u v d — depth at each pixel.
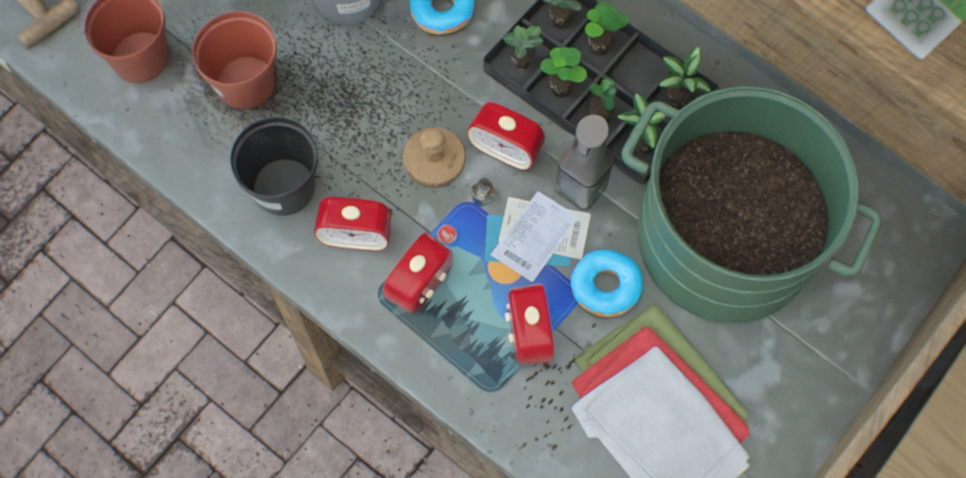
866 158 1.874
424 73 1.918
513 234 1.826
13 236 2.766
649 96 1.876
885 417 1.590
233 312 2.708
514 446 1.724
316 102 1.900
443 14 1.915
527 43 1.843
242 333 2.692
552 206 1.843
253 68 1.918
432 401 1.746
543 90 1.906
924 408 1.823
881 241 1.828
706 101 1.679
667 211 1.745
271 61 1.803
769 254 1.721
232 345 2.683
